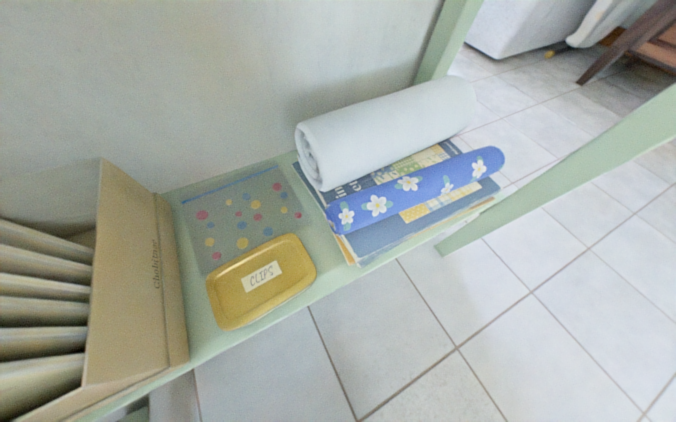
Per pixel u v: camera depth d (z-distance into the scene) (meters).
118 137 0.266
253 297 0.223
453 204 0.303
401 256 0.528
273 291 0.228
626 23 1.126
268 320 0.253
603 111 0.879
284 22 0.250
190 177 0.365
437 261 0.525
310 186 0.327
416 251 0.536
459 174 0.281
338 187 0.310
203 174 0.373
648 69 1.084
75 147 0.254
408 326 0.450
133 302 0.190
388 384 0.399
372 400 0.387
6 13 0.164
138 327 0.185
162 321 0.216
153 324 0.203
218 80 0.267
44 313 0.134
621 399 0.401
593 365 0.427
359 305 0.467
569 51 1.158
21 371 0.111
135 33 0.203
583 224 0.595
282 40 0.264
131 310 0.185
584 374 0.419
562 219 0.601
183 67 0.240
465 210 0.321
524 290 0.497
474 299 0.483
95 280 0.164
